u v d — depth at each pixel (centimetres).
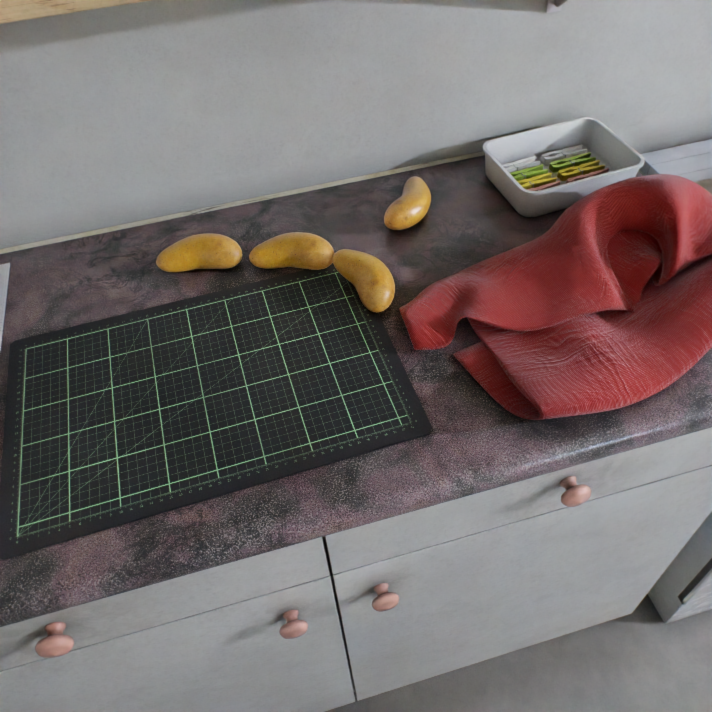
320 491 64.9
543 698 131.8
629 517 92.2
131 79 81.0
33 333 81.8
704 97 107.5
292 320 80.5
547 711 130.2
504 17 88.2
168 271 86.3
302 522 63.1
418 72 90.6
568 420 69.0
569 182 94.8
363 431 69.0
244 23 79.7
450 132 99.2
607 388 66.8
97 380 75.7
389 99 92.4
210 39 80.0
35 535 63.0
